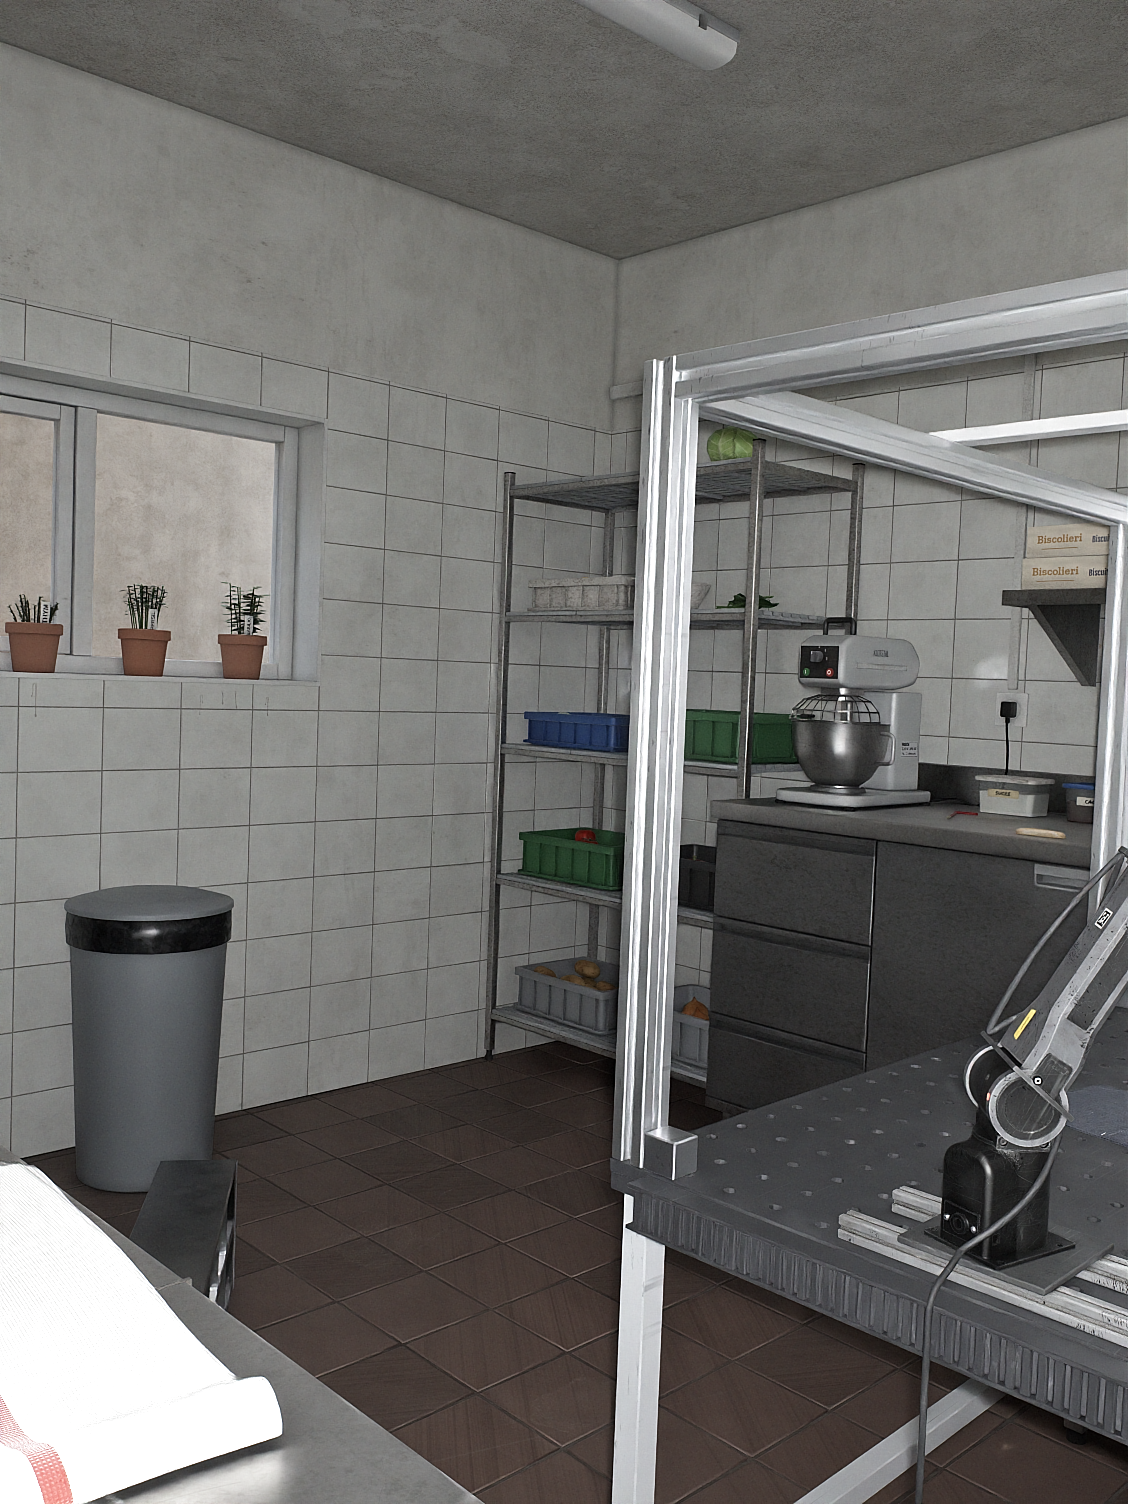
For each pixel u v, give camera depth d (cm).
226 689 342.1
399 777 382.0
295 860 359.7
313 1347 230.9
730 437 353.7
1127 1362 95.4
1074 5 261.0
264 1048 356.7
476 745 401.2
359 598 368.7
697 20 267.3
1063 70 288.2
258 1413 47.6
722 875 324.6
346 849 370.9
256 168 338.8
